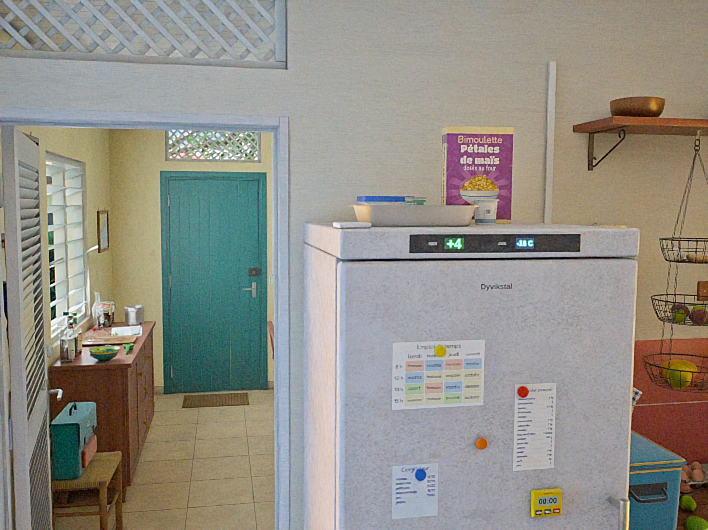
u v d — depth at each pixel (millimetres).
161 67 1965
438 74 2124
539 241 1483
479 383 1484
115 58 1990
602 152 2254
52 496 3681
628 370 1552
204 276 6457
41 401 2677
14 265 2085
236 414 5860
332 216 2098
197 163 6357
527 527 1536
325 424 1632
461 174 1867
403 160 2126
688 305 2274
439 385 1466
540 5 2169
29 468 2258
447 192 1868
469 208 1579
